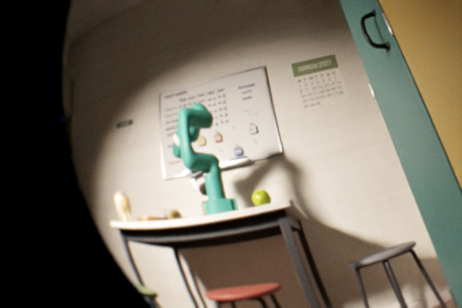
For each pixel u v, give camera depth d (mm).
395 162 1759
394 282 1016
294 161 1660
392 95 757
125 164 1366
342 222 1536
